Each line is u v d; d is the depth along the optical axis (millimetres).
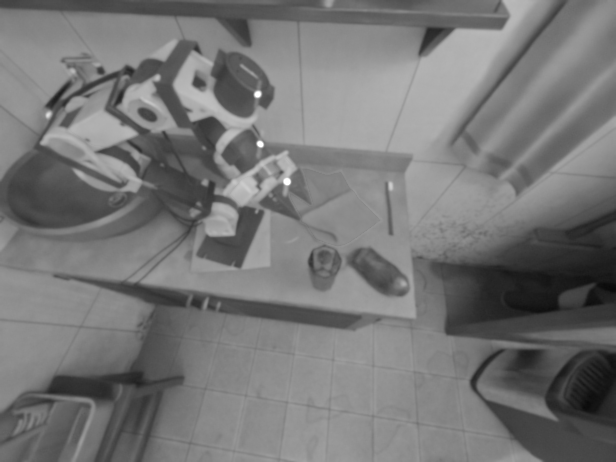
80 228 502
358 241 637
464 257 1290
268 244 626
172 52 260
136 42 516
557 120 482
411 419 1054
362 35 452
